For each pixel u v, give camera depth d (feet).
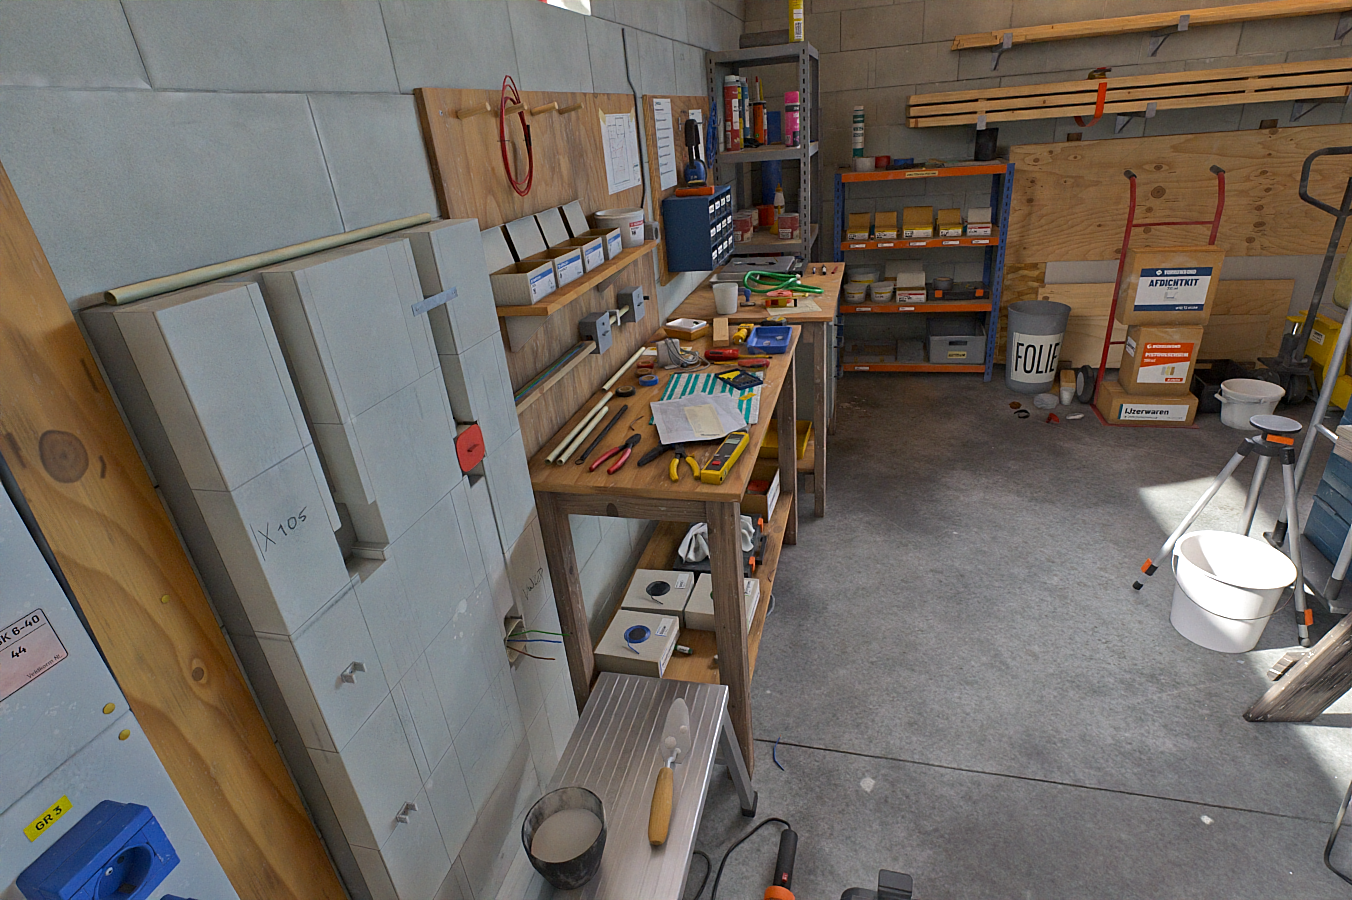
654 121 7.688
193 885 2.094
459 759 3.866
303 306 2.714
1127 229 10.480
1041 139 12.499
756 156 10.438
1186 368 10.557
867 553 8.426
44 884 1.626
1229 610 6.326
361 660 3.083
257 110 2.850
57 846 1.715
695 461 4.775
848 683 6.559
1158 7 11.318
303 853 3.142
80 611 2.082
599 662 5.827
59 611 1.721
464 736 3.907
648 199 7.758
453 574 3.751
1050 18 11.717
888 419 11.919
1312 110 11.413
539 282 4.399
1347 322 6.334
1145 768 5.513
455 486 3.742
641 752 4.223
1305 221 11.659
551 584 4.930
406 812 3.426
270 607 2.649
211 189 2.665
